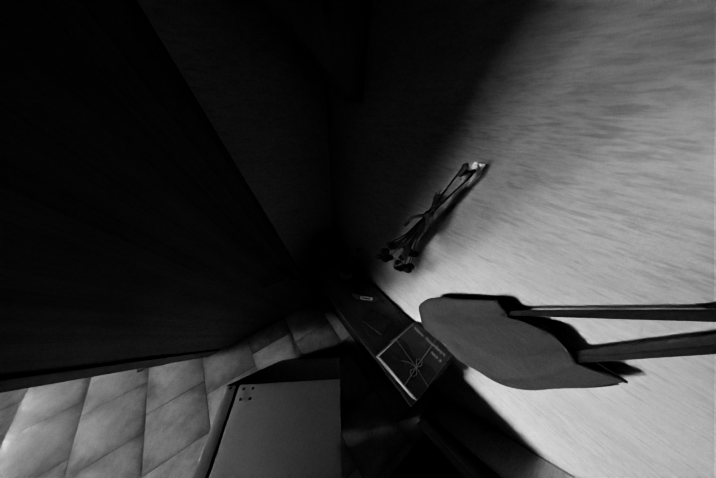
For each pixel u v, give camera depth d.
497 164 0.255
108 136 0.226
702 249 0.166
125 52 0.187
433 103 0.278
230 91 0.360
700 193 0.153
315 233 0.977
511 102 0.212
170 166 0.283
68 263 0.318
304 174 0.620
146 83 0.209
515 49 0.189
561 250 0.250
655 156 0.160
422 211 0.418
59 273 0.324
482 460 0.676
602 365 0.260
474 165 0.277
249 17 0.301
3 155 0.198
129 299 0.460
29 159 0.209
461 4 0.202
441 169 0.325
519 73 0.195
